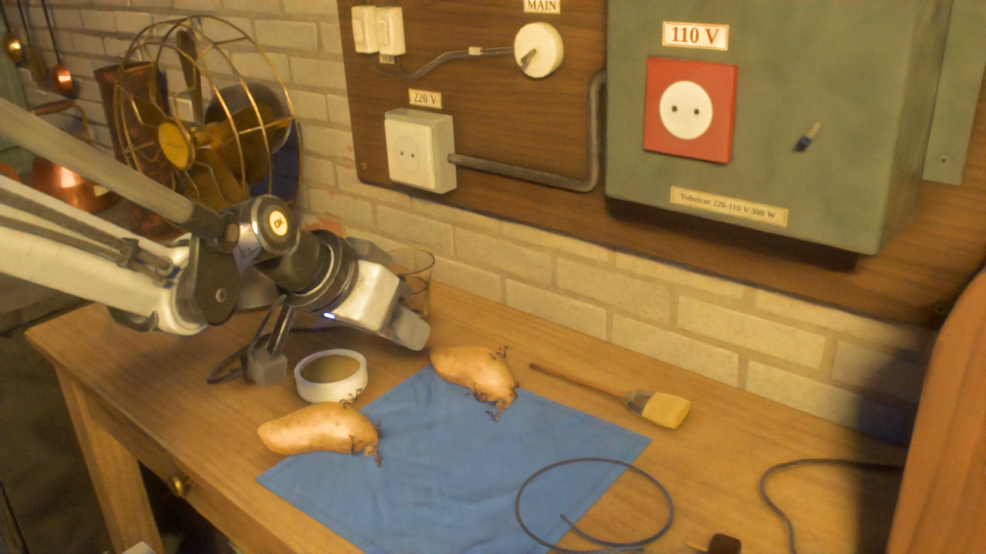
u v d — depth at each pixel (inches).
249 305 44.53
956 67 24.31
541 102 36.30
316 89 49.92
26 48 82.56
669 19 26.36
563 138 36.16
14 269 15.05
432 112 41.48
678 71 26.43
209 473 31.77
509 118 37.97
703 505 28.45
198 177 43.56
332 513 29.16
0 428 54.57
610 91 28.95
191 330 19.68
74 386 44.46
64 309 55.90
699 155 27.00
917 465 19.47
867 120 23.17
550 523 28.03
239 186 43.26
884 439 31.79
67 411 57.95
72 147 14.01
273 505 29.79
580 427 33.08
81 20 70.61
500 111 38.21
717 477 29.78
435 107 41.17
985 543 18.73
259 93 43.35
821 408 33.28
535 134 37.22
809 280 30.37
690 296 36.02
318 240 24.55
